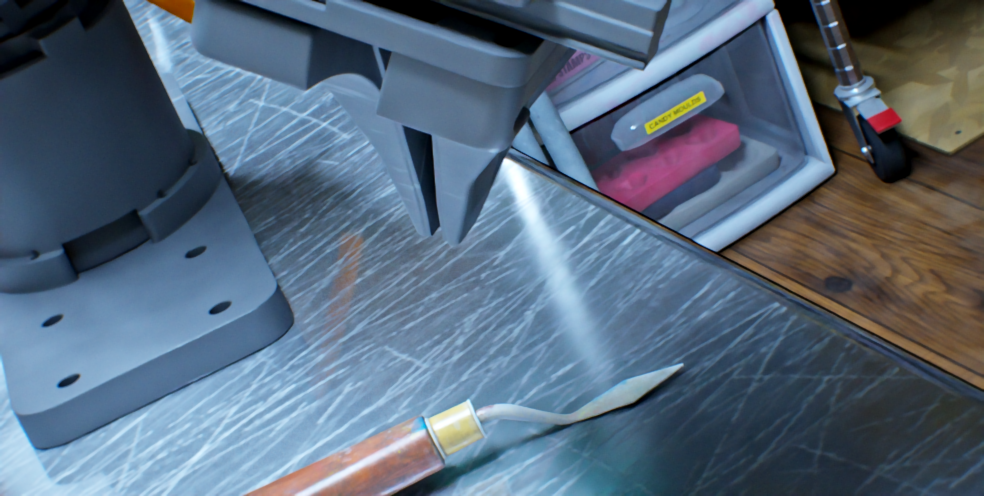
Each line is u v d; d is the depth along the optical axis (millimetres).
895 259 2526
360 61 424
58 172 670
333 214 682
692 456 509
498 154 502
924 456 479
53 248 679
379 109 396
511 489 525
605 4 385
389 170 479
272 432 586
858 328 531
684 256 585
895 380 505
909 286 2470
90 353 636
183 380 623
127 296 658
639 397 535
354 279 641
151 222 679
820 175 2714
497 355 577
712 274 572
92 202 675
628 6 384
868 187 2679
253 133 756
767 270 2605
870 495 474
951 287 2439
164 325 634
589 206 627
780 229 2672
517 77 388
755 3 2631
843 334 529
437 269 628
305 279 652
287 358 617
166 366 621
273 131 751
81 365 632
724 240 2670
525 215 636
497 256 622
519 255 618
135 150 679
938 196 2605
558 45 407
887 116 2603
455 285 617
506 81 388
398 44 390
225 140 760
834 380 514
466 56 387
